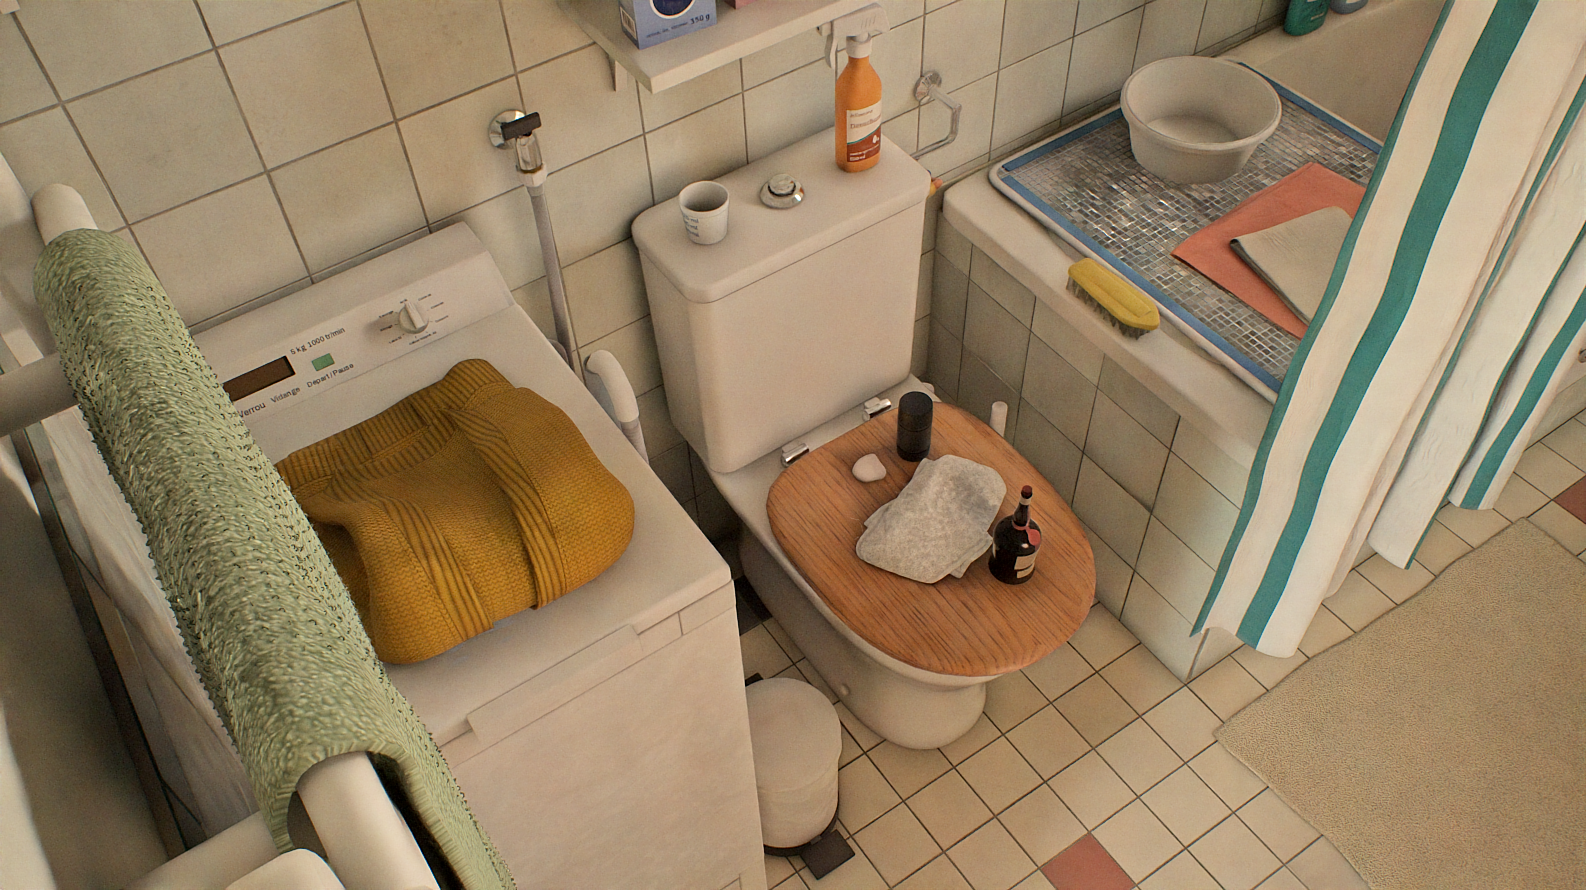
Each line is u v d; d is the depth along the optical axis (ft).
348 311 4.838
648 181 5.634
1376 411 4.693
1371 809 6.475
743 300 5.525
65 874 1.272
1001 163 6.816
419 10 4.535
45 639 1.712
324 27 4.381
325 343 4.792
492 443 4.234
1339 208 6.376
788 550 5.886
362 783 1.268
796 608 7.032
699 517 7.489
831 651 6.855
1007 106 6.685
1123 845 6.430
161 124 4.280
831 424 6.525
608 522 4.013
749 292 5.513
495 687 3.882
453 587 3.791
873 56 5.917
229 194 4.573
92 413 1.775
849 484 6.077
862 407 6.588
